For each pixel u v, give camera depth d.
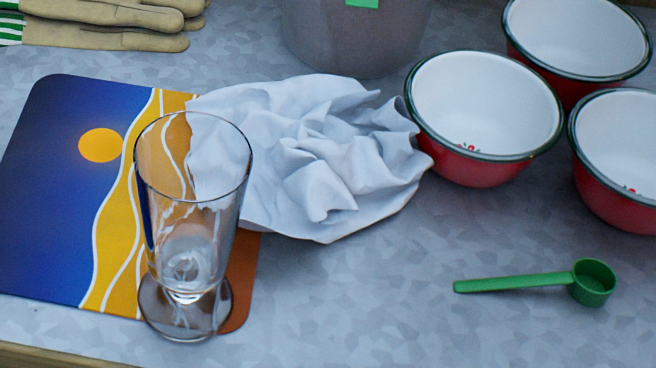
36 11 0.933
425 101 0.832
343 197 0.736
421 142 0.785
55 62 0.904
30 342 0.693
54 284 0.725
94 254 0.744
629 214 0.732
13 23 0.934
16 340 0.694
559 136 0.755
